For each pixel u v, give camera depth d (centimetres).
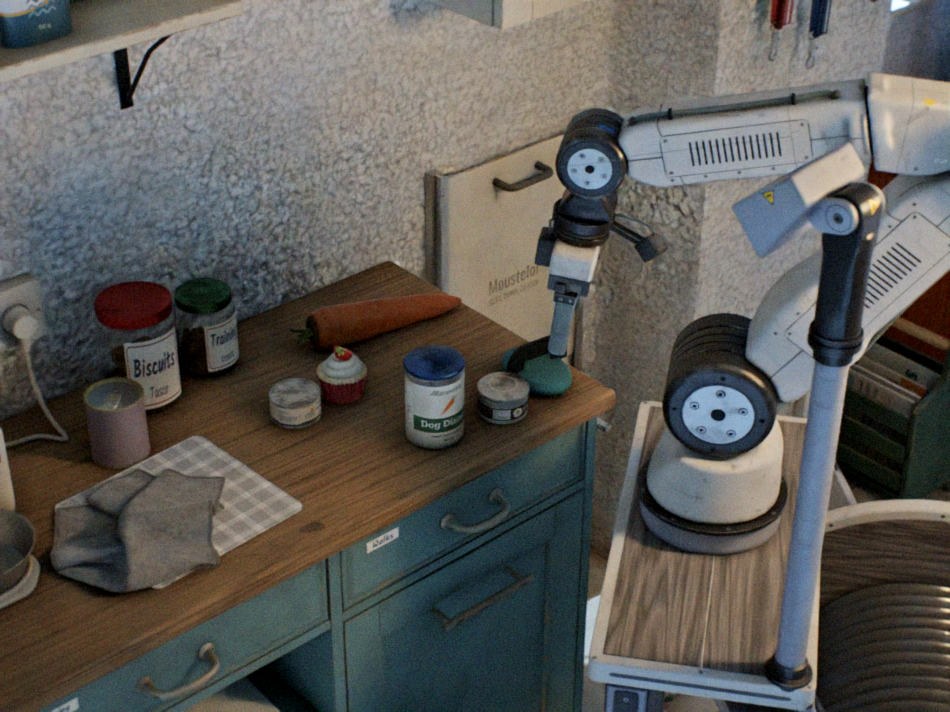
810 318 184.5
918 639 216.2
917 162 173.7
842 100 172.7
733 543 198.7
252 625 204.0
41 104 210.2
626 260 293.7
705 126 176.3
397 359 238.1
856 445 344.0
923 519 220.7
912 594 223.3
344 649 218.5
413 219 263.7
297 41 233.7
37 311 219.4
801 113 173.6
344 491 212.1
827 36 277.8
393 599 220.7
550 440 229.8
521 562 238.2
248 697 225.8
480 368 236.3
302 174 244.4
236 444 220.4
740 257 287.6
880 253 179.4
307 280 253.7
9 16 183.7
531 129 273.6
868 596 226.7
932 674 211.5
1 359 222.2
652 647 186.0
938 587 224.5
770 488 198.1
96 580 195.3
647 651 185.5
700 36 261.5
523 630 245.8
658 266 287.8
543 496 234.2
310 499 210.7
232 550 202.1
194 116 227.0
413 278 257.4
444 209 262.5
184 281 237.7
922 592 224.6
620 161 179.5
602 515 325.9
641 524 204.4
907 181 178.9
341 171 249.4
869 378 335.5
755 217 154.1
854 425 336.8
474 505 224.2
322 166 246.4
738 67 264.9
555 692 257.6
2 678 183.5
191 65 223.2
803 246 299.7
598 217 184.7
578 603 251.9
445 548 224.2
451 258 269.1
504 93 265.9
